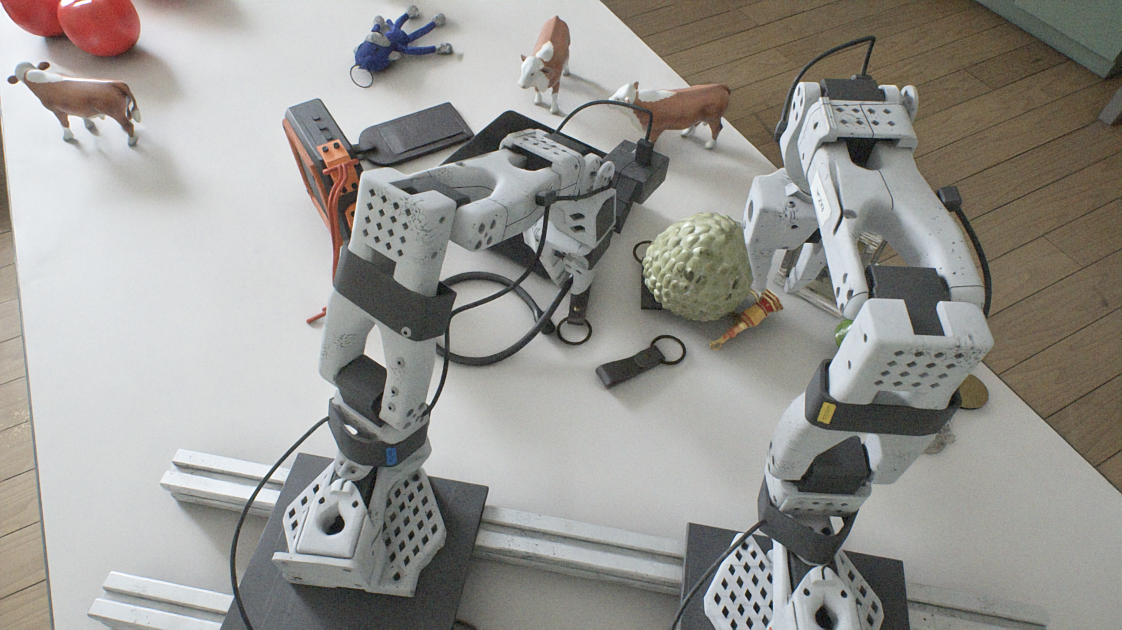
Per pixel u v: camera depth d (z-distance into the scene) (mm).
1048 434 587
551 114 836
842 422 343
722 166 783
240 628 461
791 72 2138
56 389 610
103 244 711
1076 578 517
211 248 708
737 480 562
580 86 869
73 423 591
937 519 543
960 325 298
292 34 935
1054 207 1798
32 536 1287
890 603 471
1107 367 1510
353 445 439
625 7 2353
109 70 886
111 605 475
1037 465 570
